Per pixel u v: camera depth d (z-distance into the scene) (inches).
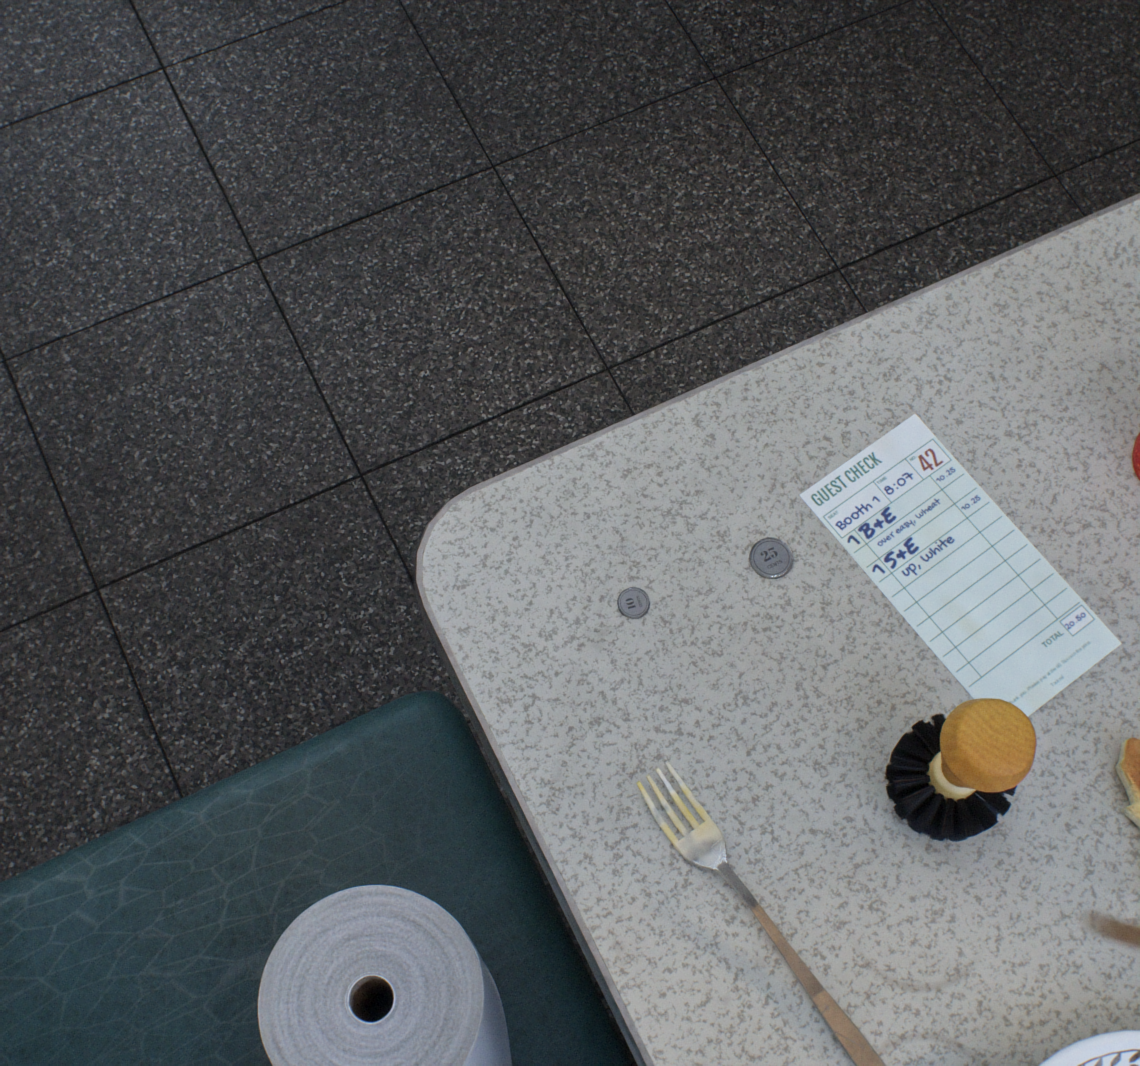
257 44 73.73
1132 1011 29.34
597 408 66.85
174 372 67.01
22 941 40.35
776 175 71.64
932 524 33.02
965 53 74.57
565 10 74.96
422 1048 35.17
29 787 60.04
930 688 31.66
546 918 41.20
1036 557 32.79
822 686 31.62
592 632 31.94
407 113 72.44
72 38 73.61
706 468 33.41
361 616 63.02
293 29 74.11
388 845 41.52
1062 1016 29.27
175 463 65.38
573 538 32.72
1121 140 72.86
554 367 67.57
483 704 31.30
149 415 66.20
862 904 29.97
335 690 61.81
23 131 71.55
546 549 32.61
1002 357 34.62
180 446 65.68
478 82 73.22
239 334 67.79
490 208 70.59
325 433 66.09
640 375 67.52
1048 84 73.99
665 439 33.65
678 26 74.76
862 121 72.90
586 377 67.48
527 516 32.88
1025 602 32.39
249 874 41.14
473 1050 35.32
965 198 71.41
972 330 34.87
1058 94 73.78
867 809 30.68
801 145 72.30
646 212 70.70
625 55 74.03
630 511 32.98
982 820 29.29
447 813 41.89
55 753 60.57
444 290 68.89
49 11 74.18
